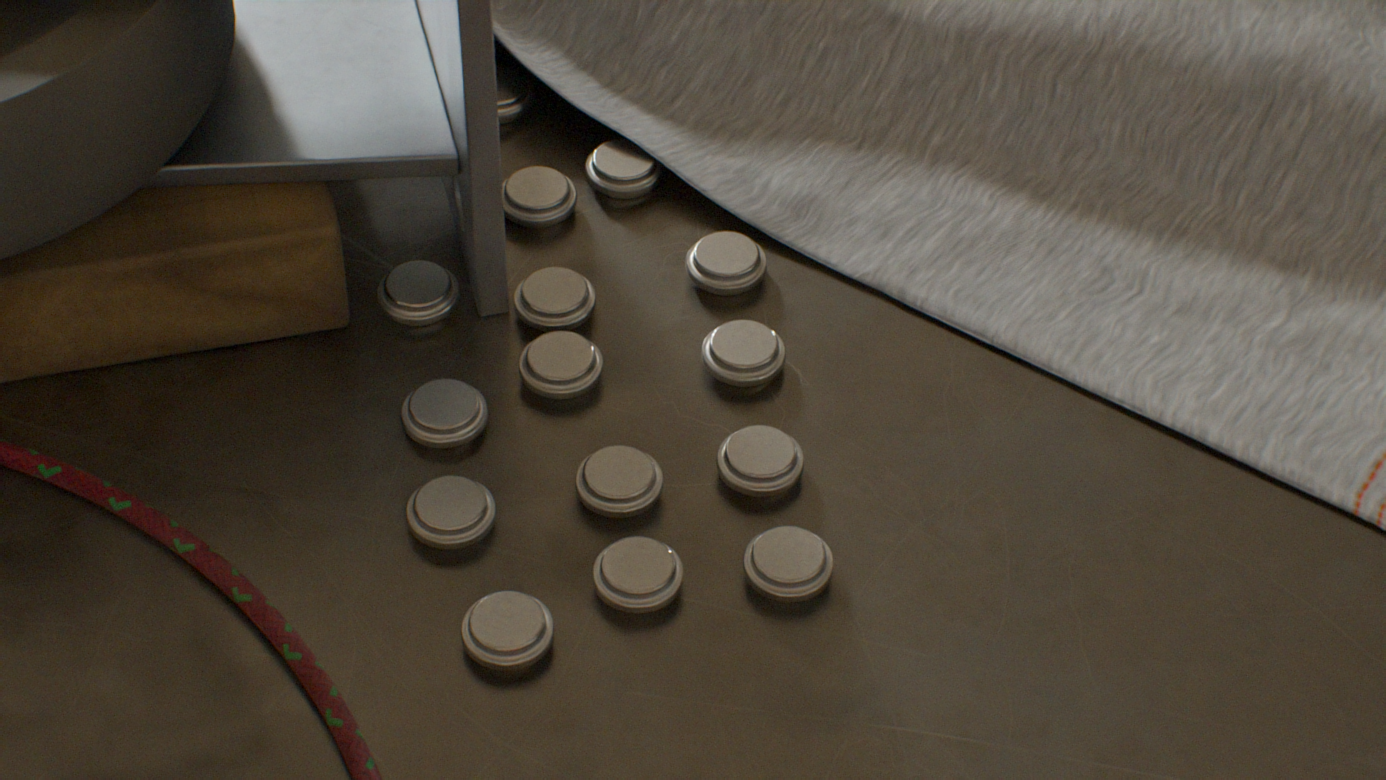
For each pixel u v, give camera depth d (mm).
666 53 528
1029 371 476
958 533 448
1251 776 412
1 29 443
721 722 418
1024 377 475
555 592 437
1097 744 416
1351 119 495
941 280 490
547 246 499
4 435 462
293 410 467
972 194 508
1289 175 497
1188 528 449
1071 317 483
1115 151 507
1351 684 425
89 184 444
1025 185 509
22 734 415
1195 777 411
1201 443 463
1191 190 502
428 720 418
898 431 465
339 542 445
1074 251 496
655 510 451
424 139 474
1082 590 439
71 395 470
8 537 445
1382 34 513
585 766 412
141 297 464
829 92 523
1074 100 507
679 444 462
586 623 433
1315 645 431
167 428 464
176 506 451
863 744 415
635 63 529
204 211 468
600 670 426
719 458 454
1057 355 476
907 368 476
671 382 473
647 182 507
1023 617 434
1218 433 462
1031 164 511
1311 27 504
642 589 430
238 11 501
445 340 481
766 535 439
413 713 419
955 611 435
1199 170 502
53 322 463
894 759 413
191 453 460
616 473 449
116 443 461
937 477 457
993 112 513
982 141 514
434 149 472
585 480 448
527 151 519
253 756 413
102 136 441
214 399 469
